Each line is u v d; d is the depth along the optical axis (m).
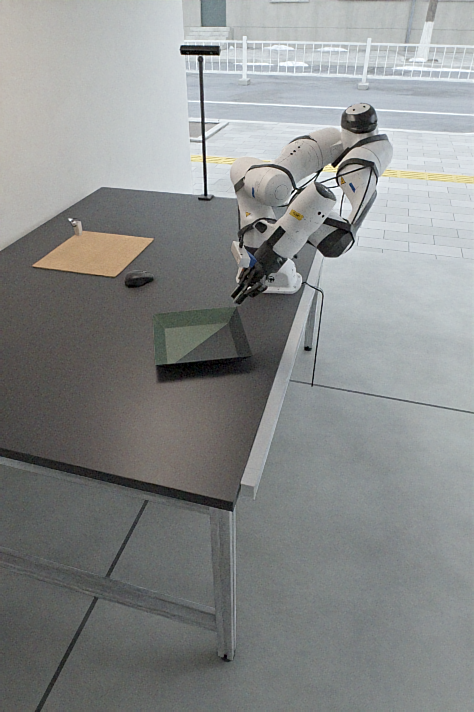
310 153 1.408
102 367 1.245
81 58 2.239
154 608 1.317
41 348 1.314
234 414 1.102
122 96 2.643
